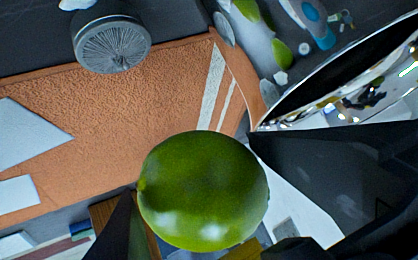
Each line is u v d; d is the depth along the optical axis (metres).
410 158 0.116
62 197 0.776
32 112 0.478
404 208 0.108
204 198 0.153
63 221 0.925
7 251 0.911
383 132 0.121
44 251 4.388
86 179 0.744
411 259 0.107
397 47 0.341
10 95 0.436
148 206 0.163
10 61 0.395
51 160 0.613
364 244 0.105
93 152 0.654
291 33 0.235
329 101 0.380
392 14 0.201
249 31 0.263
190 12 0.443
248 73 0.271
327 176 0.142
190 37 0.480
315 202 0.157
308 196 0.160
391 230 0.109
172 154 0.161
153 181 0.160
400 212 0.108
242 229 0.165
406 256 0.114
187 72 0.552
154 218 0.162
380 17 0.203
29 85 0.433
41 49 0.397
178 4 0.423
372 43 0.360
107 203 0.906
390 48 0.347
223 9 0.286
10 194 0.658
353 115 0.376
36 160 0.596
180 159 0.158
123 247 0.105
